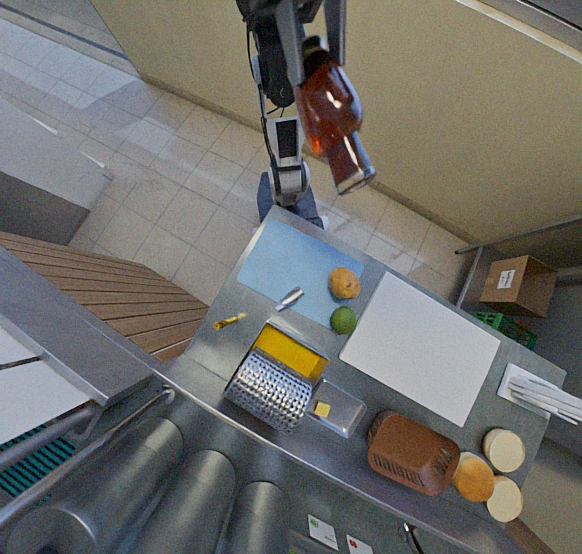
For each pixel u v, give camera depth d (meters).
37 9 1.690
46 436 0.217
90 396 0.286
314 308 0.423
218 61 1.060
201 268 1.344
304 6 0.295
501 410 0.397
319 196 1.415
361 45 0.696
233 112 1.406
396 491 0.328
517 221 1.002
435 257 1.363
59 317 0.380
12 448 0.190
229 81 1.159
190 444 0.387
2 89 1.557
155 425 0.364
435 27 0.558
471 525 0.330
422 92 0.735
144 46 1.198
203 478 0.318
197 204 1.404
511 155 0.756
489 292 1.055
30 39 1.636
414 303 0.412
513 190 0.874
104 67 1.581
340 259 0.436
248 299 0.427
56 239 1.273
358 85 0.836
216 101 1.382
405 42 0.626
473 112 0.702
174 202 1.406
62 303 0.424
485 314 1.086
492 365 0.410
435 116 0.788
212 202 1.406
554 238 0.960
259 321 0.421
